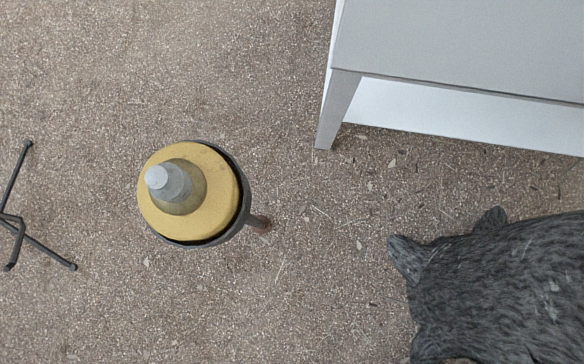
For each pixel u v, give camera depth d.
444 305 1.291
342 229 1.685
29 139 1.730
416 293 1.544
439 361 1.633
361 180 1.705
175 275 1.674
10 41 1.770
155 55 1.760
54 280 1.676
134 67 1.756
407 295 1.652
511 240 0.968
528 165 1.707
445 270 1.297
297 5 1.777
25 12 1.782
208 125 1.731
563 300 0.701
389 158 1.713
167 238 0.501
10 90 1.750
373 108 1.492
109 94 1.746
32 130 1.734
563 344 0.730
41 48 1.766
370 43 0.726
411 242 1.642
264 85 1.745
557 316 0.729
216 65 1.755
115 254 1.684
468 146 1.716
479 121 1.485
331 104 1.139
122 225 1.694
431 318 1.430
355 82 0.962
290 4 1.777
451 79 0.819
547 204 1.691
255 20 1.772
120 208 1.701
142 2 1.783
